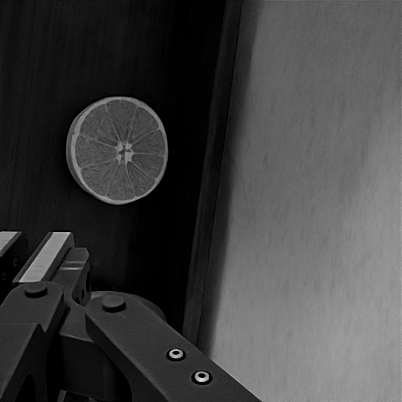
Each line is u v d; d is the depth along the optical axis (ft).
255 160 1.132
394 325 0.807
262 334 1.056
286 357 0.993
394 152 0.840
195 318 1.120
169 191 1.217
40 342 0.295
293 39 1.070
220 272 1.196
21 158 1.026
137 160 1.069
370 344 0.840
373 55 0.895
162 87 1.206
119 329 0.313
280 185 1.057
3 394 0.229
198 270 1.113
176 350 0.290
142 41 1.164
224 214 1.207
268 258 1.065
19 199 1.031
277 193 1.062
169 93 1.219
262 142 1.119
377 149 0.868
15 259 0.458
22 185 1.032
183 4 1.220
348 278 0.890
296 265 0.996
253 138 1.146
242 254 1.136
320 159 0.973
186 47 1.223
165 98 1.213
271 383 1.020
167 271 1.187
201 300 1.126
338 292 0.905
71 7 1.060
